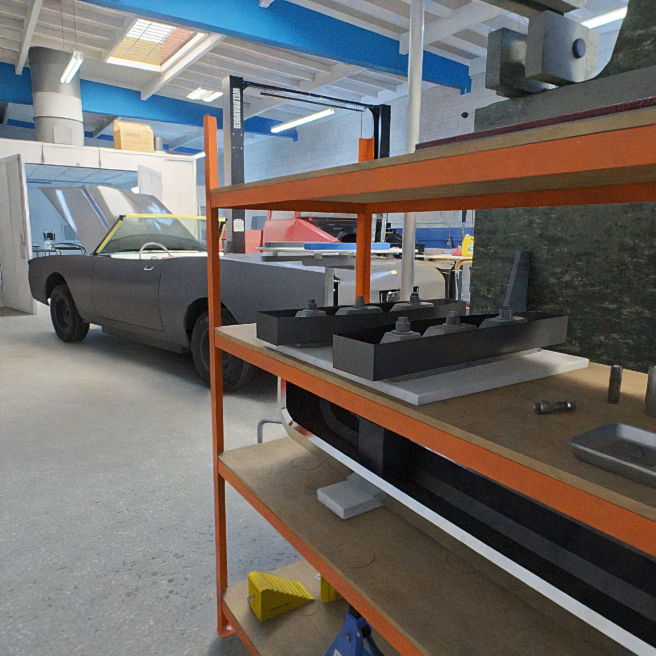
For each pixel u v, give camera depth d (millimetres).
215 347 1587
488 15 6851
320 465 1560
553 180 1028
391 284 4025
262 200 1217
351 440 1594
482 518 1184
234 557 2132
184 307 4430
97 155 9666
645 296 1525
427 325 1148
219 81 11097
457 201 1460
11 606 1838
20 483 2737
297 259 2785
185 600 1878
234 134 8590
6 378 4691
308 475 1494
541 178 996
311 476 1488
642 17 1468
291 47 7353
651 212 1492
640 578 919
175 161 10499
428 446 820
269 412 3876
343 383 1004
